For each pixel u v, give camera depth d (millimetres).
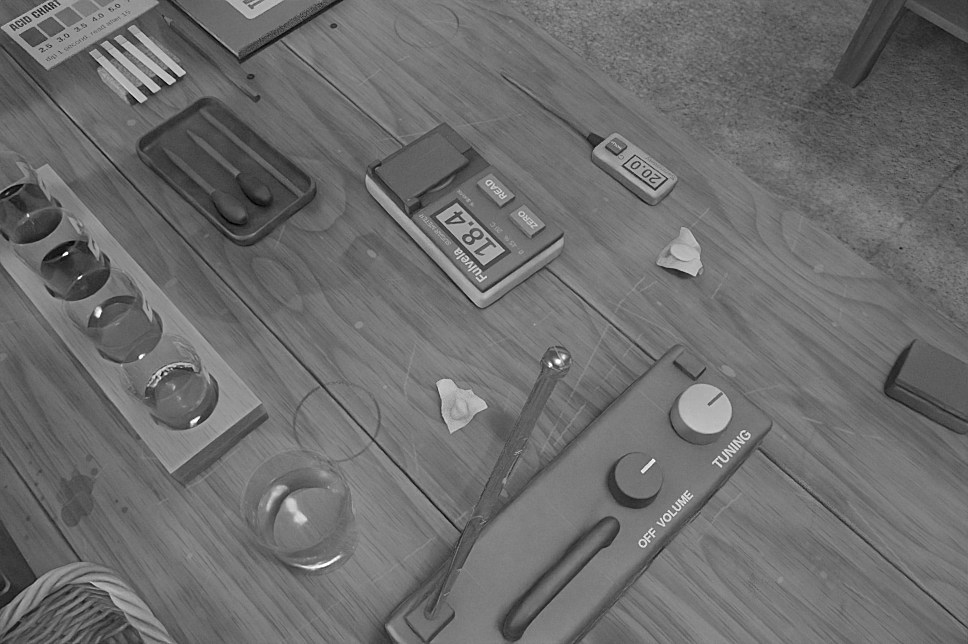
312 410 577
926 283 1533
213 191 648
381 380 589
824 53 1822
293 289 625
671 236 653
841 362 601
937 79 1788
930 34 1856
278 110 712
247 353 598
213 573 522
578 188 675
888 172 1661
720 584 523
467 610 391
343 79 731
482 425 573
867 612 516
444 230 611
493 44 754
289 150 691
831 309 622
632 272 636
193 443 535
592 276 634
